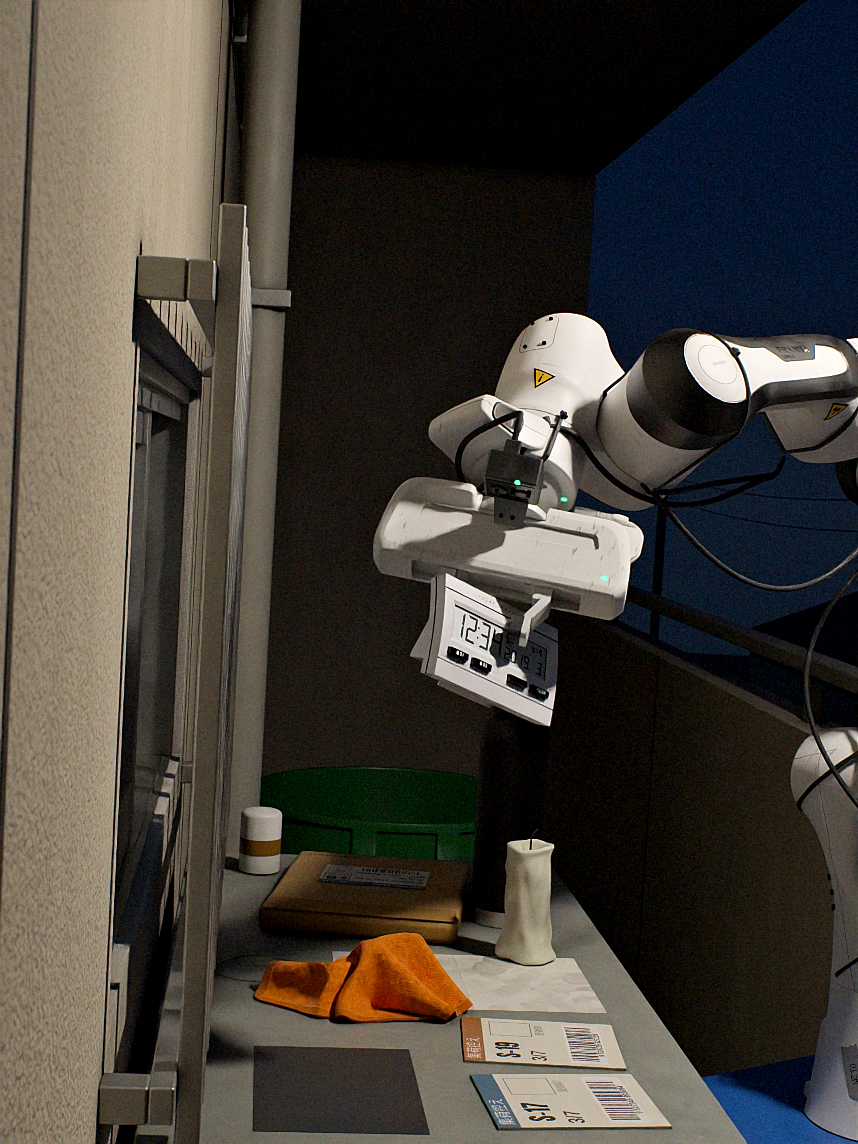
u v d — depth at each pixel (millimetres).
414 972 1520
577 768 5215
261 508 2527
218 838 1290
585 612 1348
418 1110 1284
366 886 1846
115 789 1068
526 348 1449
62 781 755
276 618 5955
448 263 5924
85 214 731
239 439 1374
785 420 1562
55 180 625
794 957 3099
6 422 536
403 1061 1387
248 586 2529
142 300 1084
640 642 4558
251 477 2517
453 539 1354
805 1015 3024
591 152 5520
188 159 1562
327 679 5986
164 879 1828
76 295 712
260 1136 1219
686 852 3888
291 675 5974
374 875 1894
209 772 1077
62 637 726
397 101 4907
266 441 2522
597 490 1471
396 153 5741
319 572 5958
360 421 5934
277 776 3845
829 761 1692
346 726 6004
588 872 4971
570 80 4517
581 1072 1386
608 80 4492
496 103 4857
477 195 5917
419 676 6016
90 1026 971
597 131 5174
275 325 2514
